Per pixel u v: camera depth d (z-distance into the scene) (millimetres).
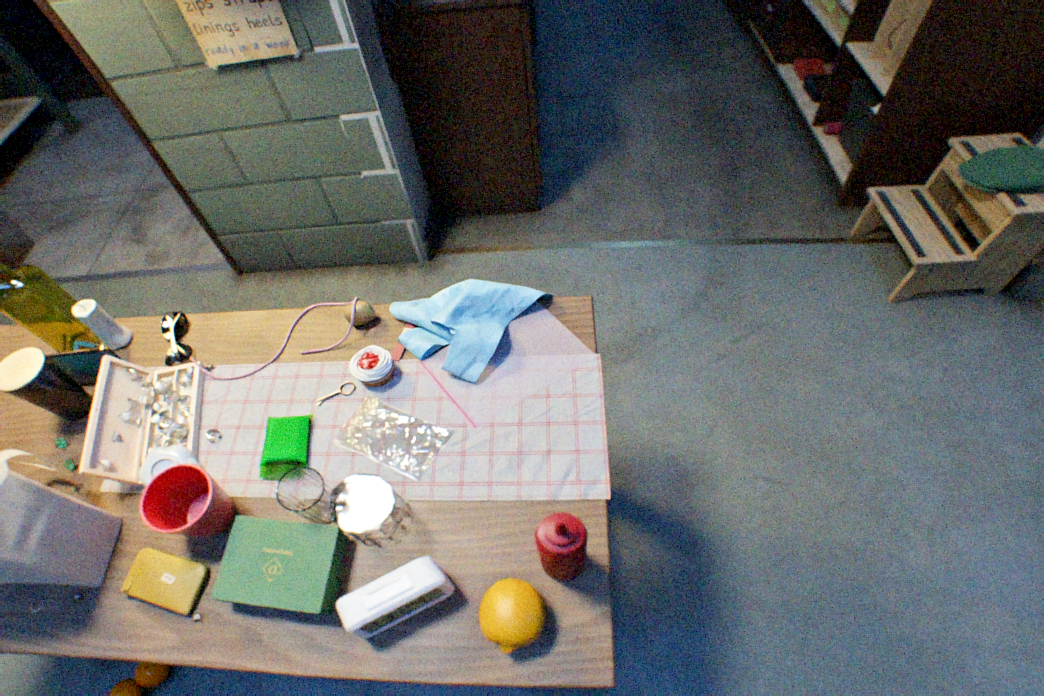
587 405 889
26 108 2819
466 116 1842
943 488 1468
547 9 3279
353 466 867
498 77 1709
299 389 956
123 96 1489
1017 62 1558
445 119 1853
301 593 717
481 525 800
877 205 1800
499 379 930
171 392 948
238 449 902
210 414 945
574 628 709
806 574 1389
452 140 1930
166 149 1661
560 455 847
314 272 2158
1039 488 1437
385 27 1426
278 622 744
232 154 1687
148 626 752
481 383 929
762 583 1391
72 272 2334
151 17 1294
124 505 863
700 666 1297
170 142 1638
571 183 2304
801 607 1346
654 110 2557
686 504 1532
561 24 3142
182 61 1401
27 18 3467
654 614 1380
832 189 2167
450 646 710
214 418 939
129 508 859
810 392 1680
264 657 718
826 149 2163
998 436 1532
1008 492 1440
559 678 676
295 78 1458
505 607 669
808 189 2176
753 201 2160
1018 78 1600
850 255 1966
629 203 2208
